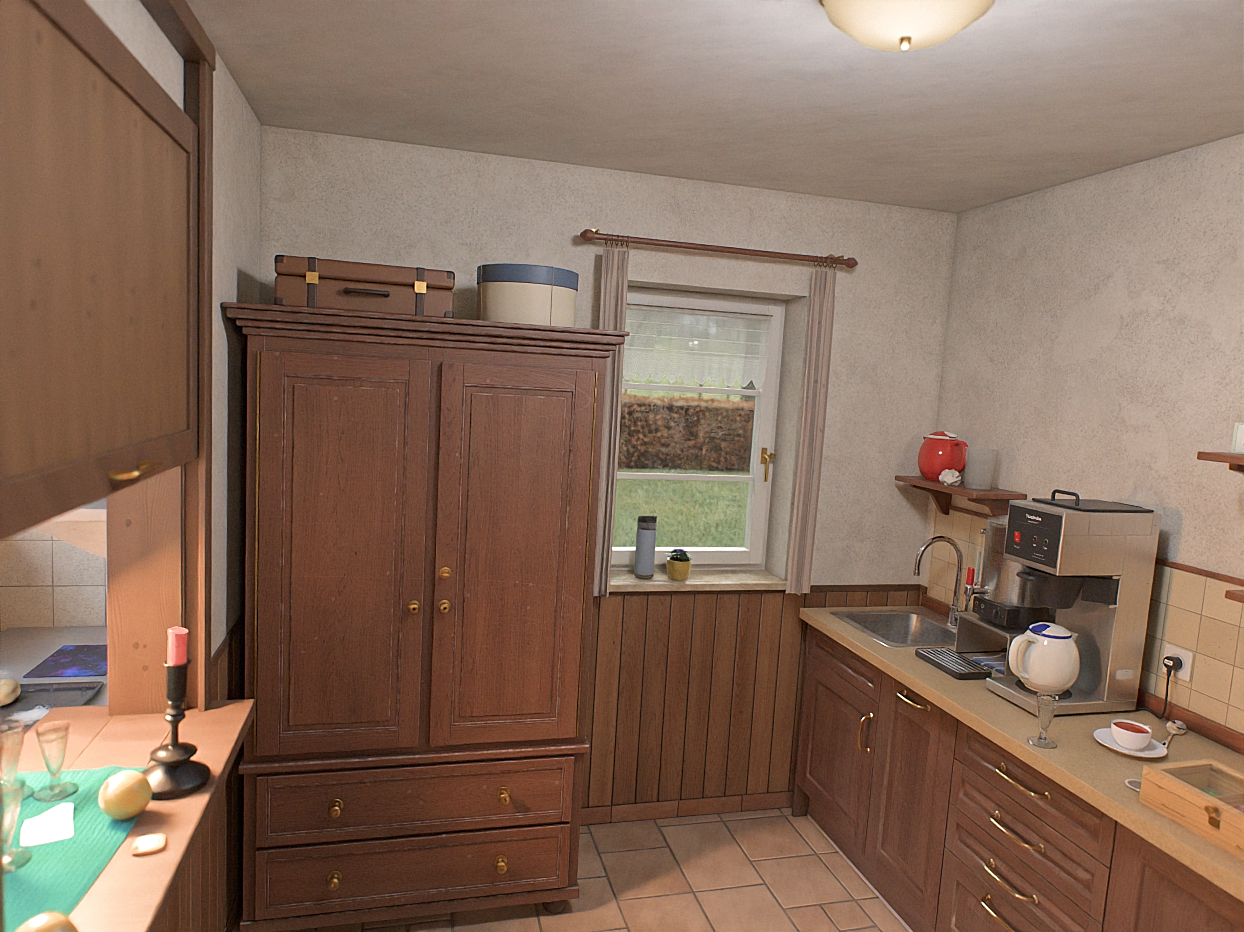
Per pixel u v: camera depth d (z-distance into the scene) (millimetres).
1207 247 2271
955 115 2175
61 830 1389
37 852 1327
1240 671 2140
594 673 3154
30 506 1021
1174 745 2144
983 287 3157
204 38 1696
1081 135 2277
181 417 1722
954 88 1987
